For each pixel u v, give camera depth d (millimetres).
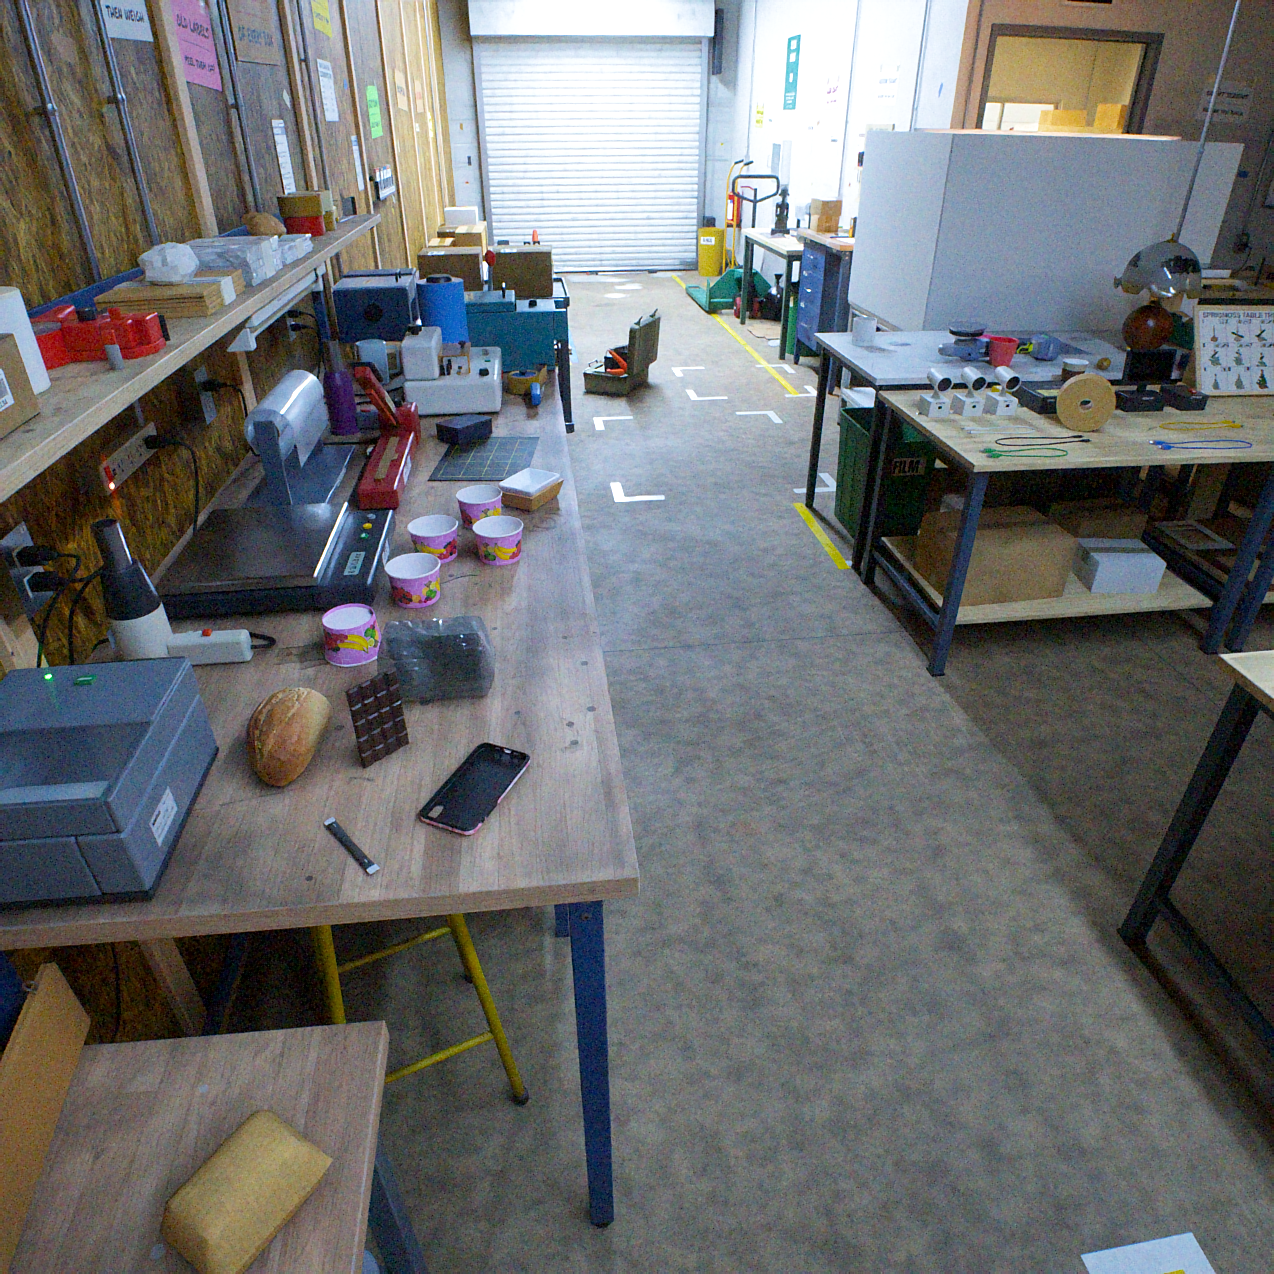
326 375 2098
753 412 5292
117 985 1307
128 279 1369
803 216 6905
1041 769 2396
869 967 1838
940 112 4853
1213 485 3442
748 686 2754
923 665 2855
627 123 9390
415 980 1813
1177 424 2705
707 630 3053
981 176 3496
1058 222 3629
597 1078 1141
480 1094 1596
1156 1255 1337
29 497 1209
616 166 9612
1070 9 4503
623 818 980
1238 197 5155
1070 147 3469
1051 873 2062
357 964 1602
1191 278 3117
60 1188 787
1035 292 3785
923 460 3379
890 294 4141
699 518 3899
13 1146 761
